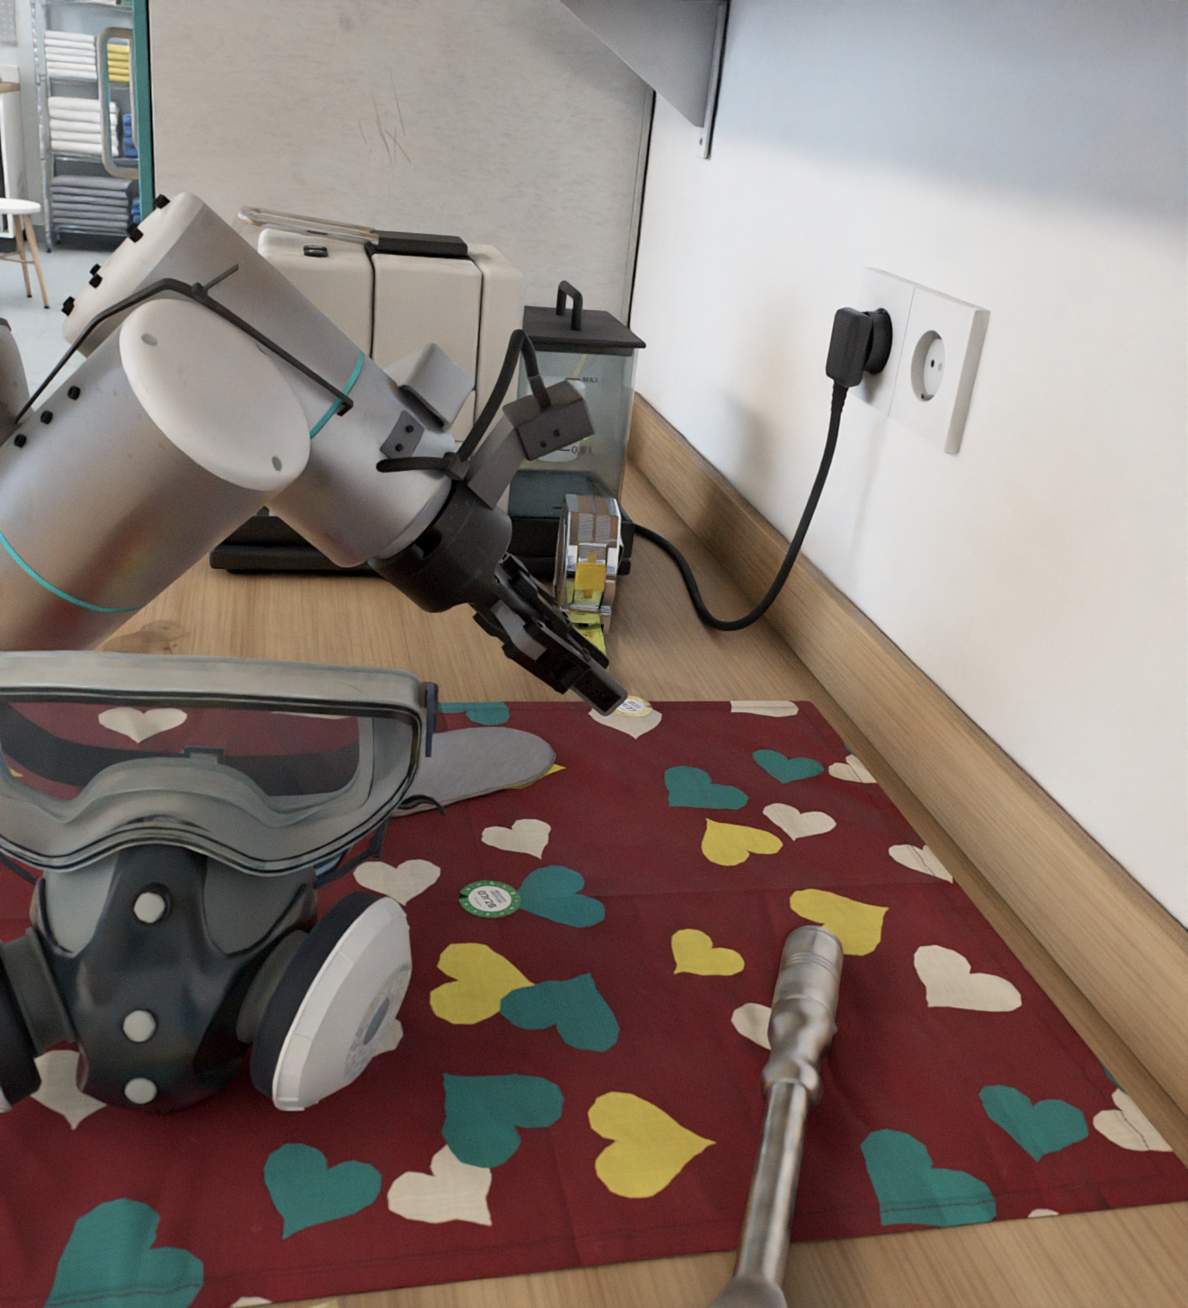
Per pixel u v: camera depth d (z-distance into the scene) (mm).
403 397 687
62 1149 455
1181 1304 443
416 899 610
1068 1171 493
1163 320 569
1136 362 587
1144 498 581
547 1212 450
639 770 747
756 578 1002
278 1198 445
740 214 1090
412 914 599
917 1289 438
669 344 1286
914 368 777
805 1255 446
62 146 7391
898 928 628
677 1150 483
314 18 1238
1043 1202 478
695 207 1208
